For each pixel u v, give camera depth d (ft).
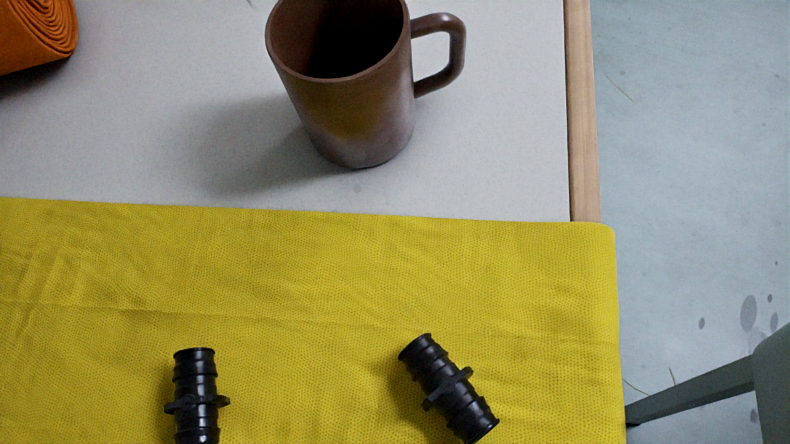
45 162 1.386
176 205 1.292
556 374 1.053
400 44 1.008
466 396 0.986
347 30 1.221
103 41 1.525
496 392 1.057
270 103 1.383
